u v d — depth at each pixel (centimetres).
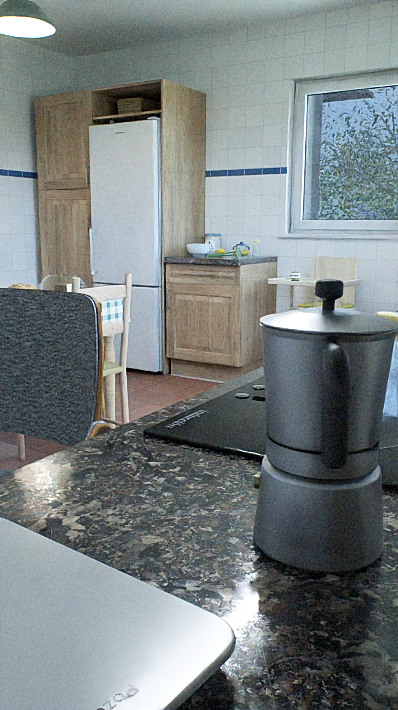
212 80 473.2
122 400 302.2
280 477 40.1
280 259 468.4
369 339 36.7
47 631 30.9
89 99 465.5
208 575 39.2
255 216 473.3
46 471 55.7
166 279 454.9
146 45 498.5
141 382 452.0
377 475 40.4
